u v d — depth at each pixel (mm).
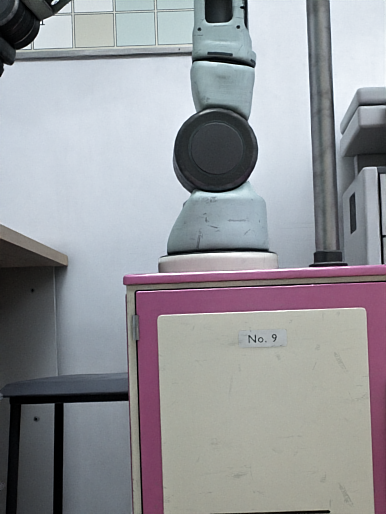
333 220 1602
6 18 1921
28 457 2833
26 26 1957
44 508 2828
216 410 1573
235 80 1880
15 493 2208
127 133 2898
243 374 1574
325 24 1613
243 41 1886
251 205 1858
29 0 1936
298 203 2892
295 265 2886
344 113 2902
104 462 2863
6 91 2901
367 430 1566
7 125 2897
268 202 2892
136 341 1585
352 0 2914
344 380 1570
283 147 2898
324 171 1603
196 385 1576
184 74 2904
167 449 1573
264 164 2896
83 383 2203
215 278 1582
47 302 2849
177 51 2897
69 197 2890
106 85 2902
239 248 1843
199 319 1579
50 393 2191
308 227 2890
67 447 2864
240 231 1844
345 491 1564
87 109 2900
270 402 1572
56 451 2541
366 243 2397
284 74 2906
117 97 2901
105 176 2893
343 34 2911
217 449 1571
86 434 2866
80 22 2903
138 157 2895
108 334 2877
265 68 2906
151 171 2894
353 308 1574
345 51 2909
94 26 2903
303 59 2907
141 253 2885
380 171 2403
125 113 2900
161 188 2892
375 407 1568
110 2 2906
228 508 1568
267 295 1579
